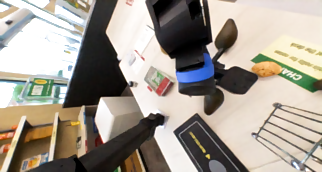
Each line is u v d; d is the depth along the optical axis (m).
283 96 0.223
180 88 0.132
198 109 0.345
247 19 0.287
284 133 0.215
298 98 0.209
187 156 0.348
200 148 0.311
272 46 0.245
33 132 1.190
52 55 2.495
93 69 1.538
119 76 1.978
